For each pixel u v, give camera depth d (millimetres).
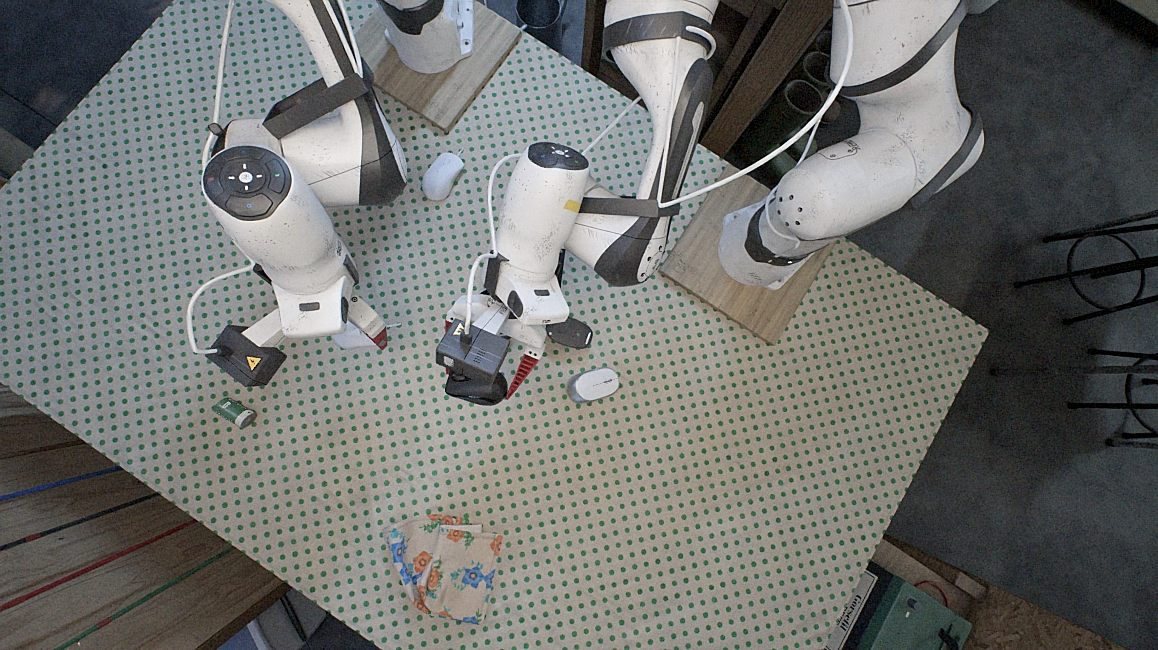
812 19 919
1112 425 1743
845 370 857
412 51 831
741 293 849
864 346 865
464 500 794
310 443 794
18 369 786
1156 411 1759
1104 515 1697
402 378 815
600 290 853
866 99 463
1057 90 1918
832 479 830
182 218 832
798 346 858
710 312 858
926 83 427
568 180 433
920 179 484
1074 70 1935
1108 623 1648
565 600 781
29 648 733
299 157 428
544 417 819
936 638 886
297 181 383
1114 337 1789
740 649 785
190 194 839
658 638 781
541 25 1750
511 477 803
